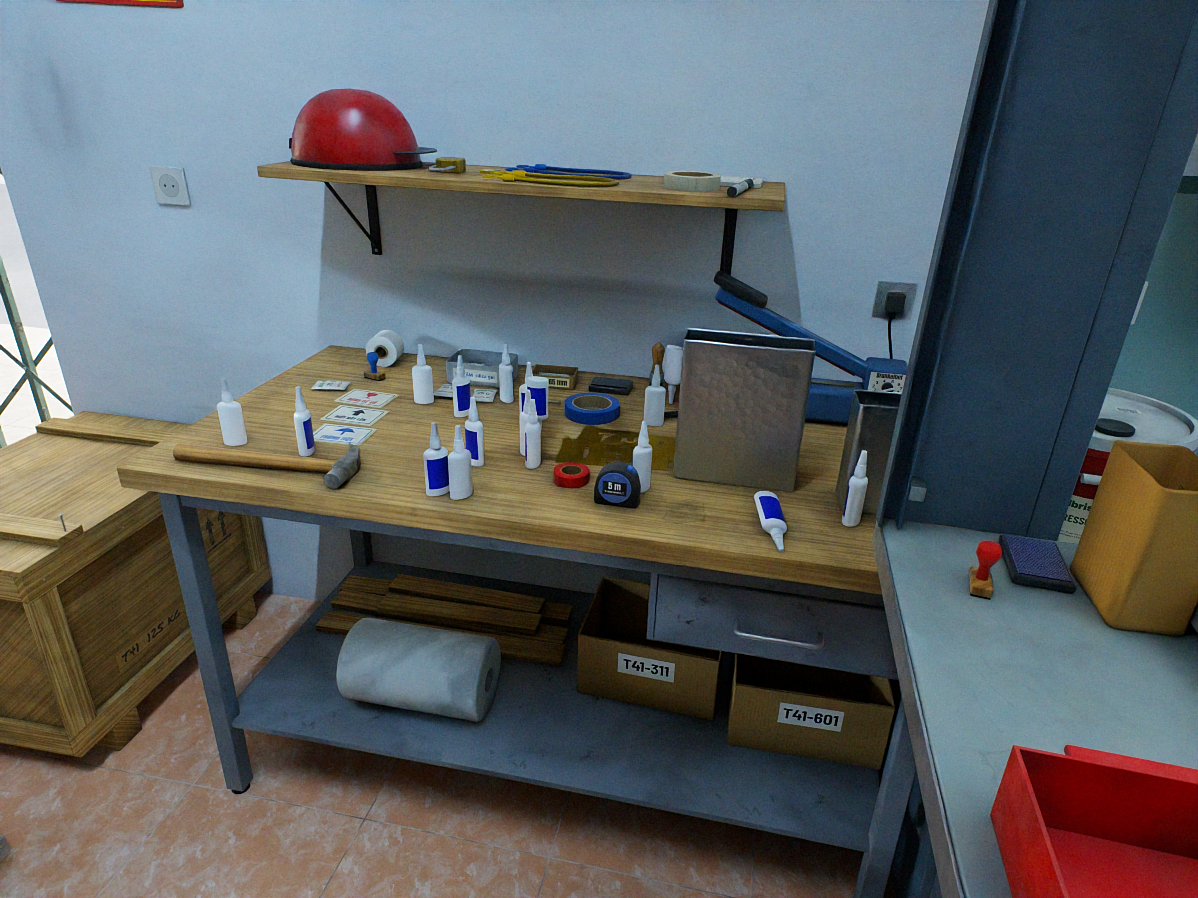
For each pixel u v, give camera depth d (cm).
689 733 163.7
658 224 167.1
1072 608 89.1
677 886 154.9
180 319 201.7
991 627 85.4
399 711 166.8
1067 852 60.5
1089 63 80.7
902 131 150.7
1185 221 147.7
